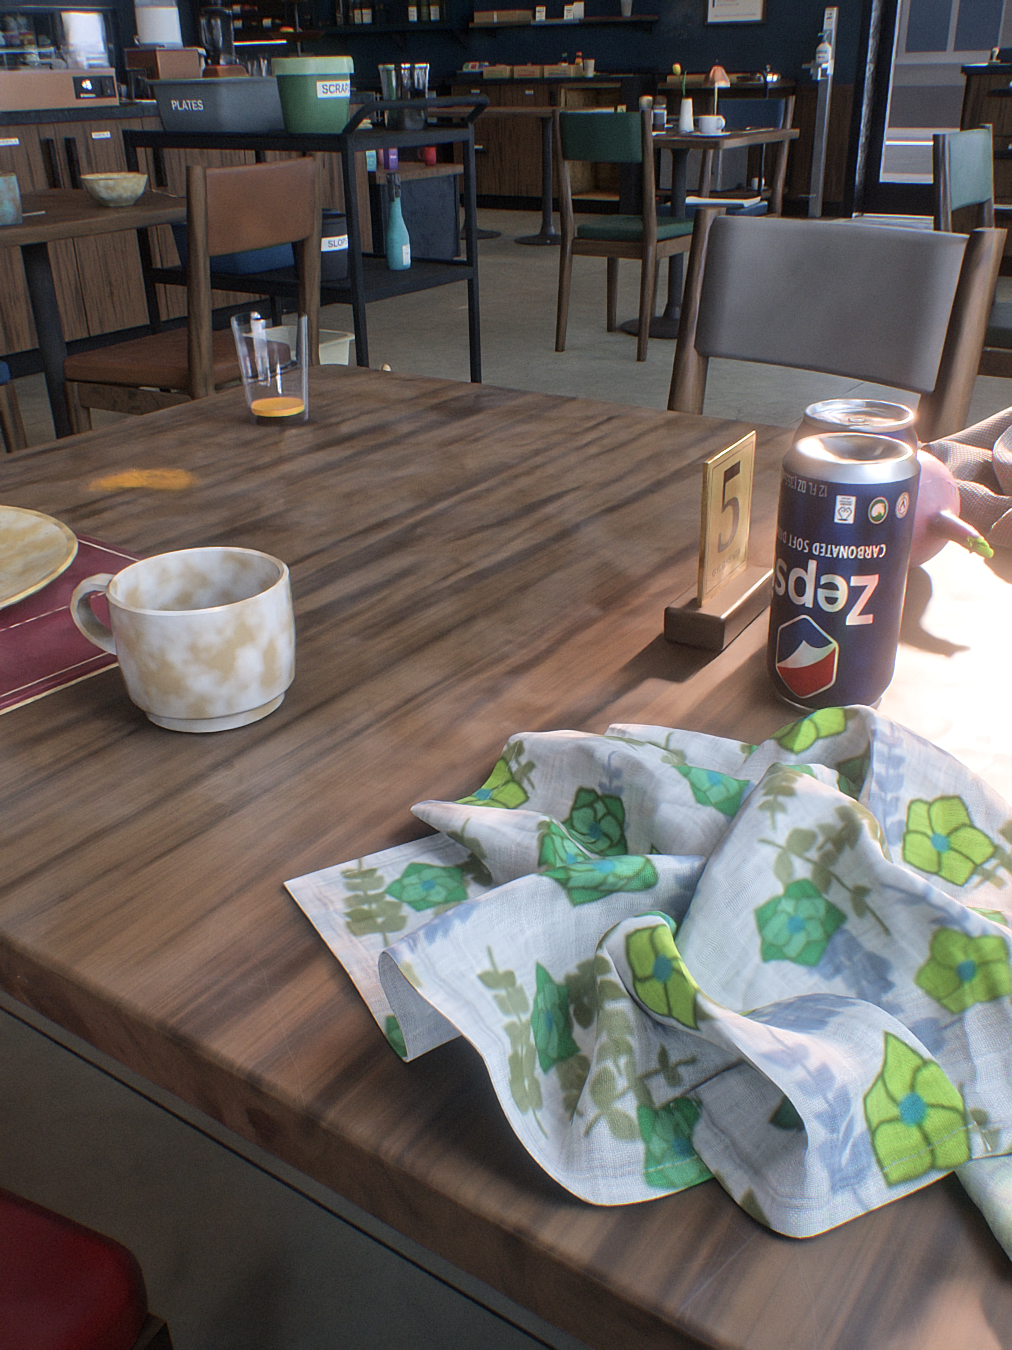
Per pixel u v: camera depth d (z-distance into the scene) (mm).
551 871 390
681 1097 364
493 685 618
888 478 525
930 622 674
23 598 679
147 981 424
